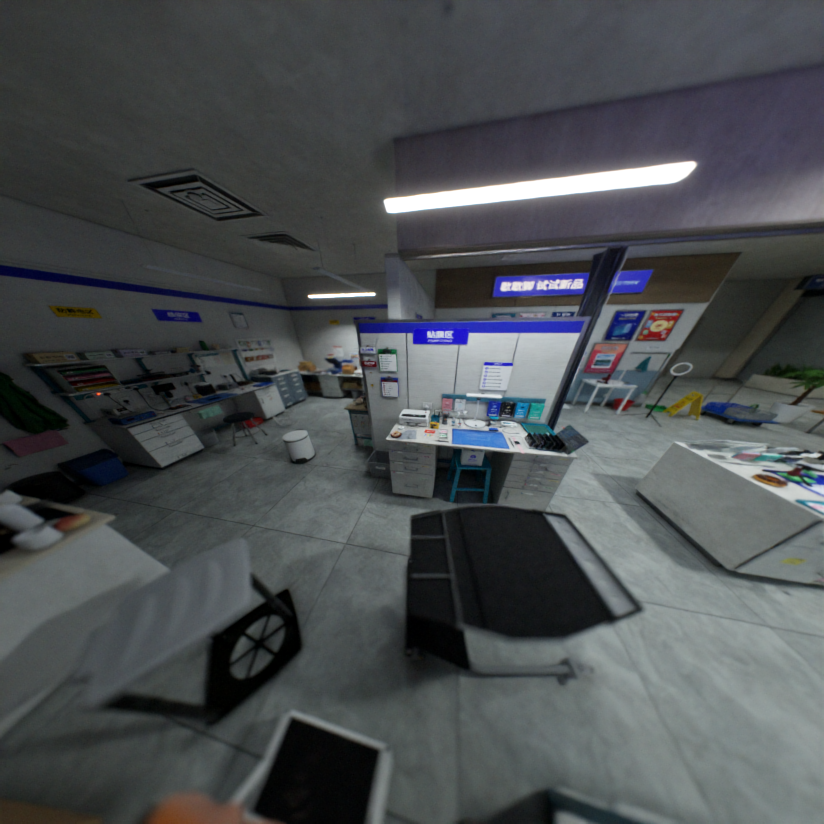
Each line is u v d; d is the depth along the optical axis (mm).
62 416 1852
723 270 2883
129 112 986
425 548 884
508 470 1475
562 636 628
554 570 802
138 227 2072
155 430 2135
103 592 980
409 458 1592
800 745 750
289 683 886
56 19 692
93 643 581
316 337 4571
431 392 1785
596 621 661
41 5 662
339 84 877
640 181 783
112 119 1018
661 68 826
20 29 715
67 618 890
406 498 1864
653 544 1457
